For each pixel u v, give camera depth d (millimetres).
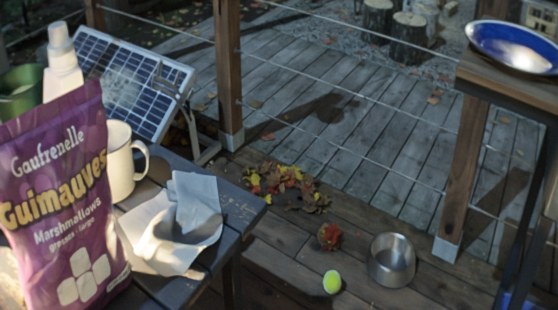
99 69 2172
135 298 564
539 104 737
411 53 2921
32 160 425
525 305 1212
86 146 473
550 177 764
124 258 554
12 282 568
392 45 2996
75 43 2351
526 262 832
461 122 1430
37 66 832
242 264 1646
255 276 1604
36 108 434
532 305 1213
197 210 662
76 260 479
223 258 628
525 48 899
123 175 691
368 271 1614
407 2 3581
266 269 1630
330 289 1513
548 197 727
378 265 1563
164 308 564
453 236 1602
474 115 1392
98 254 501
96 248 498
